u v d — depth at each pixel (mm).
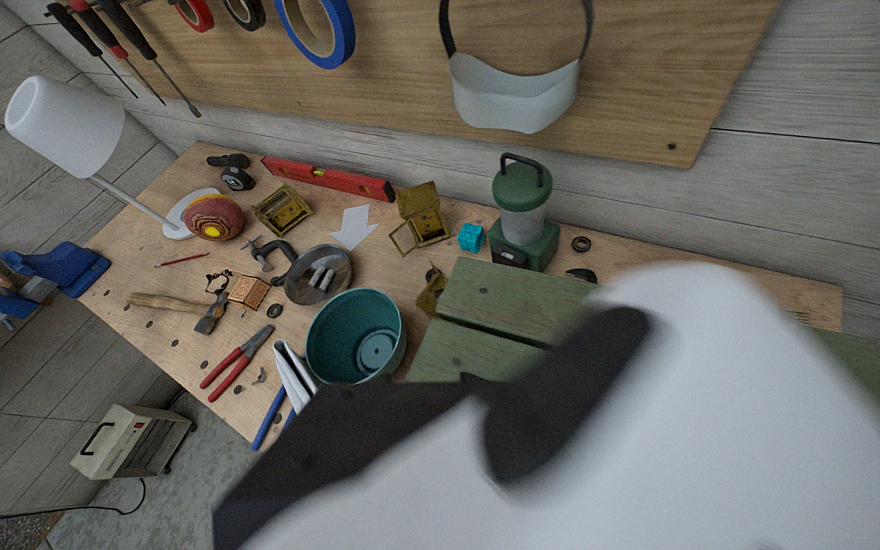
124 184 1310
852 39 269
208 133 1060
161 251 879
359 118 611
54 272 839
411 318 597
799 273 479
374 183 728
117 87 1089
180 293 779
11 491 1301
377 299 543
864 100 296
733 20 276
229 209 770
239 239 826
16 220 1102
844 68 285
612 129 404
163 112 1087
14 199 1085
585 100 390
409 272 650
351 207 785
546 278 330
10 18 975
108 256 927
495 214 670
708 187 432
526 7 337
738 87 330
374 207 766
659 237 545
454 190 700
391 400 145
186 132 1144
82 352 1358
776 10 275
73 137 630
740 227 460
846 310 496
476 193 674
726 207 444
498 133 491
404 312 607
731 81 311
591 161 482
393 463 51
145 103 1094
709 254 526
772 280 485
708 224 480
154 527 1424
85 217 1242
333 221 776
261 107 738
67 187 1179
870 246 400
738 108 344
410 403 142
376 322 585
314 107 647
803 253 449
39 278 840
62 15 724
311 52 454
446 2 333
